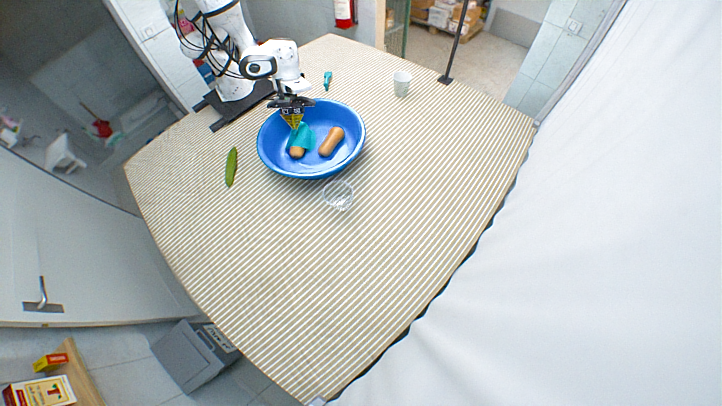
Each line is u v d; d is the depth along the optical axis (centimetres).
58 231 58.5
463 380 17.2
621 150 23.7
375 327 51.5
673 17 19.3
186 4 58.1
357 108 101.2
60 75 130.4
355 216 72.6
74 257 58.2
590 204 25.4
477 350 21.9
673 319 5.7
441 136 91.9
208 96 103.4
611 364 6.9
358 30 192.0
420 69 118.7
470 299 38.2
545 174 53.6
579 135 43.1
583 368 8.4
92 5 124.5
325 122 94.8
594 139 35.7
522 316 20.1
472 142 90.1
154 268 109.9
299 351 46.1
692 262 7.0
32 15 82.1
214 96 103.2
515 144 89.4
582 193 29.0
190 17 63.0
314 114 92.7
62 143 104.8
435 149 88.2
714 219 6.8
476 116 98.7
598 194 24.9
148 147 88.5
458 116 98.5
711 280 5.1
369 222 71.4
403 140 90.8
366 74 115.7
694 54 13.8
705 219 7.5
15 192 44.7
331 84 111.2
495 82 247.9
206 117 99.4
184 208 71.7
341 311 54.3
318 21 212.5
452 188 78.2
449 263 62.7
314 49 131.8
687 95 13.8
